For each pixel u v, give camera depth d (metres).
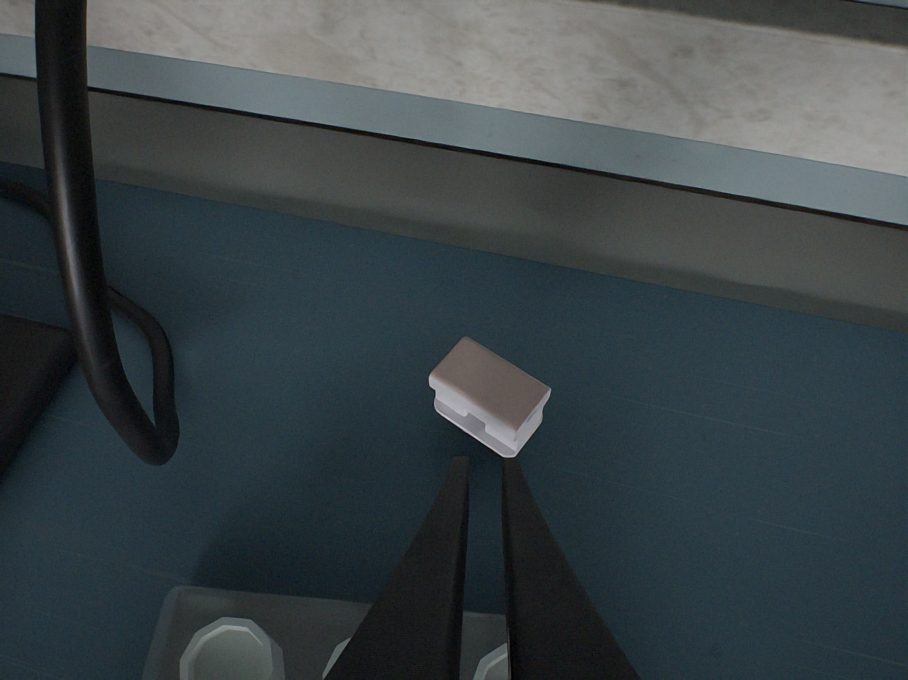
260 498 0.207
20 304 0.247
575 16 0.185
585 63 0.196
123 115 0.308
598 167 0.251
